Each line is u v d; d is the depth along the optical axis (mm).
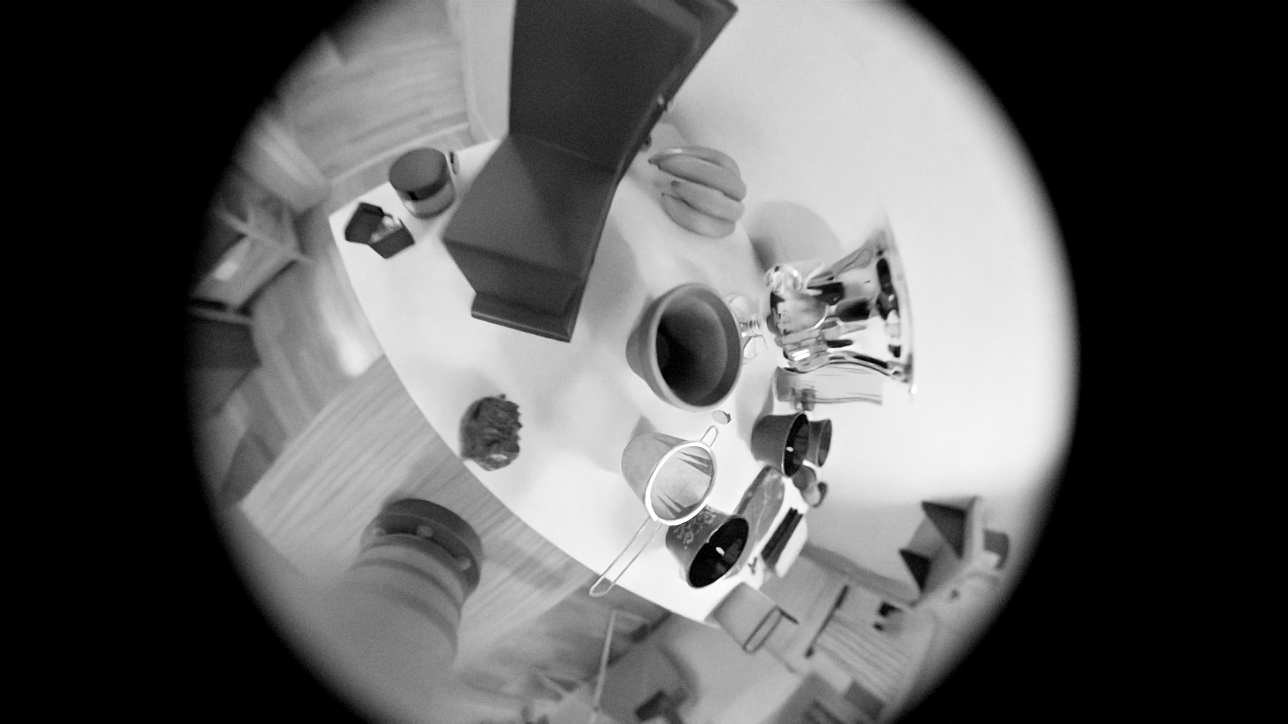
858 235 132
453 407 176
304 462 143
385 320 146
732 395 339
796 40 112
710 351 232
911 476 308
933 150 92
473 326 188
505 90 373
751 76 188
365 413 208
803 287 181
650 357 159
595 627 918
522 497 198
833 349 171
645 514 261
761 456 330
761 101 210
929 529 277
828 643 359
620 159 122
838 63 104
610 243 256
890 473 363
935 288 173
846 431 447
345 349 533
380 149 525
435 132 651
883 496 401
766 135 247
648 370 166
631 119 91
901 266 82
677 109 308
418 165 119
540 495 207
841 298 147
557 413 221
